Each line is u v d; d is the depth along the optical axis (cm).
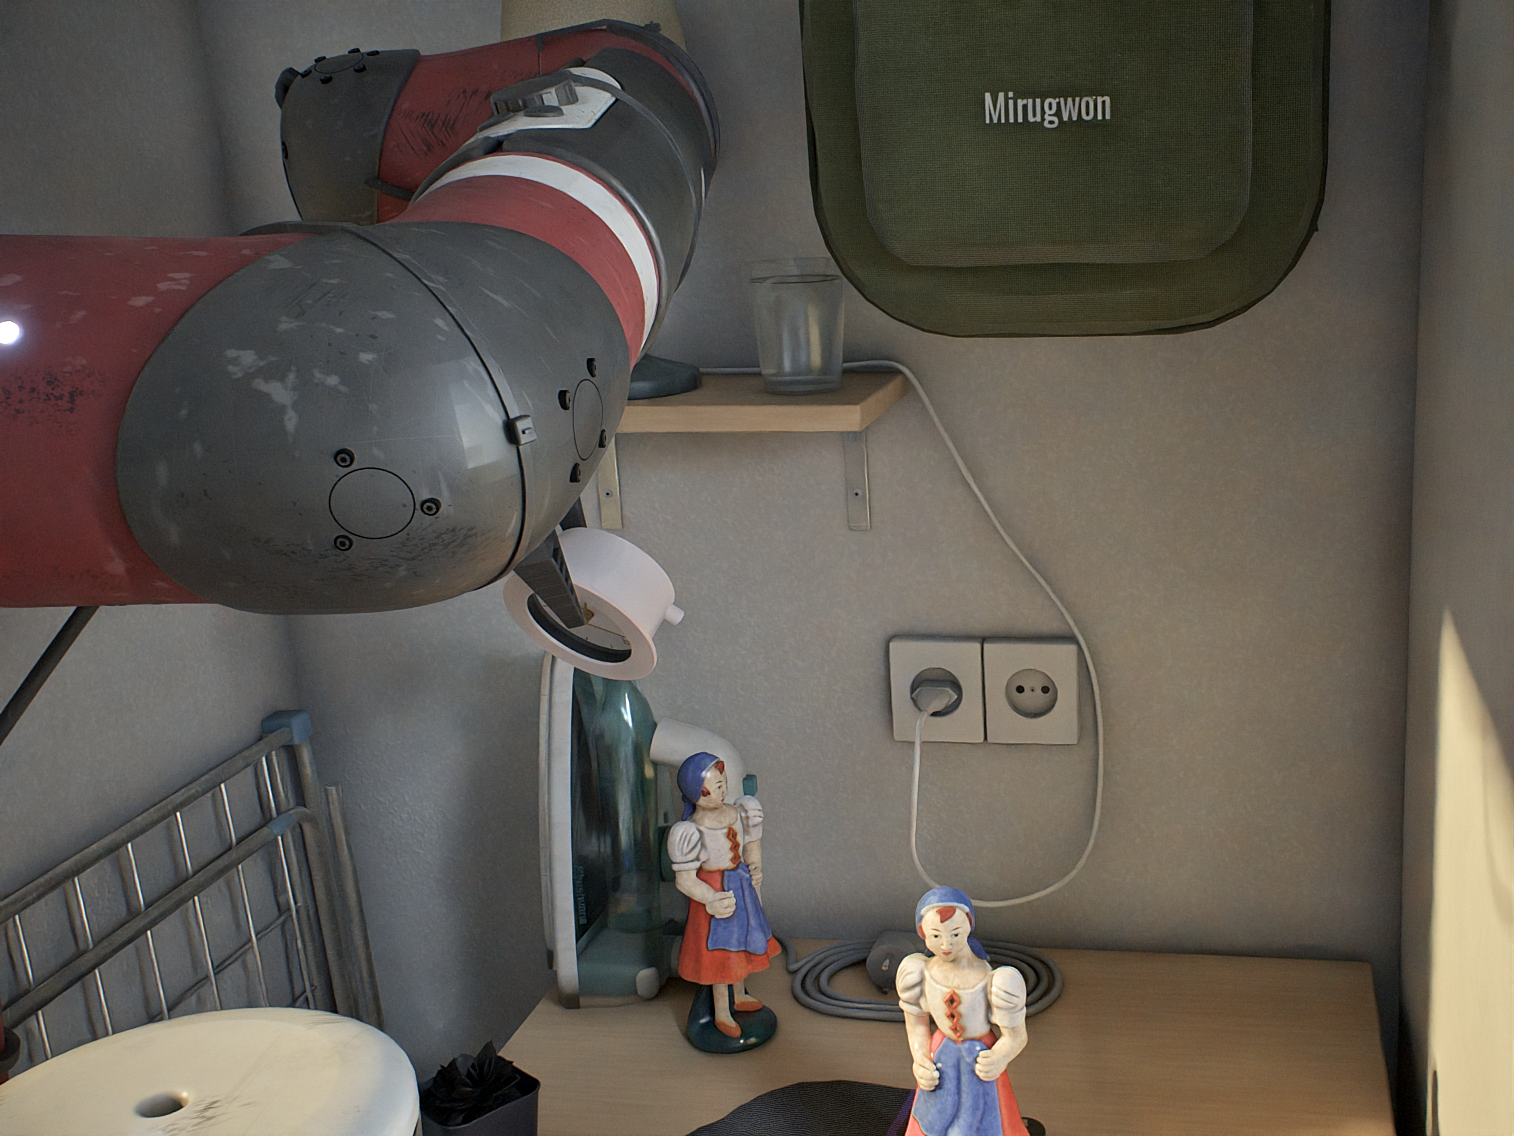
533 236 50.8
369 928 140.9
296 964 136.5
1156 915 130.6
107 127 114.1
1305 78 96.0
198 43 123.8
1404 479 119.7
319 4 122.5
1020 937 132.7
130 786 116.5
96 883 113.3
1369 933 128.4
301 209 83.7
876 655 128.6
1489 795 79.1
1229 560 122.9
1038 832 130.3
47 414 43.6
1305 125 96.6
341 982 134.1
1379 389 118.4
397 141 80.7
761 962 116.3
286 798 132.5
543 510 47.5
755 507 127.1
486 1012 141.3
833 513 126.3
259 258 45.1
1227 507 122.0
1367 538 121.1
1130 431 121.6
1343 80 113.8
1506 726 73.9
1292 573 122.5
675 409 110.3
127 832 112.6
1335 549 121.6
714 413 110.0
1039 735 127.0
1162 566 123.7
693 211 68.3
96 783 113.1
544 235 52.2
